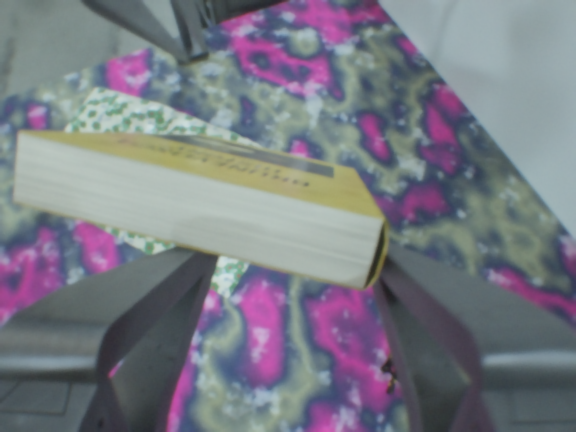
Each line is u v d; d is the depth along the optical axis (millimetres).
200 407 489
